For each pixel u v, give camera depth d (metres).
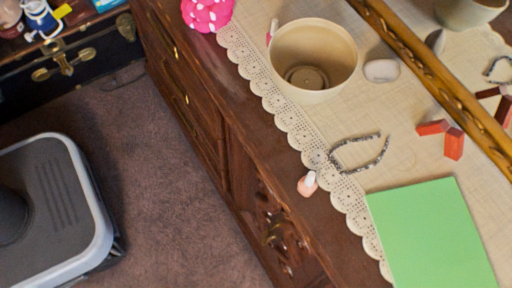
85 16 1.484
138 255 1.457
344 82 0.719
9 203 1.158
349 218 0.726
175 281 1.421
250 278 1.428
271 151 0.781
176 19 0.913
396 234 0.705
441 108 0.823
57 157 1.350
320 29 0.798
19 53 1.437
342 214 0.730
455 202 0.730
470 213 0.732
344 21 0.915
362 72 0.858
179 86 1.356
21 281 1.182
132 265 1.442
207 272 1.435
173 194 1.553
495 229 0.720
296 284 1.222
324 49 0.827
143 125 1.675
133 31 1.637
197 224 1.506
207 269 1.439
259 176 0.927
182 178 1.580
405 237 0.703
